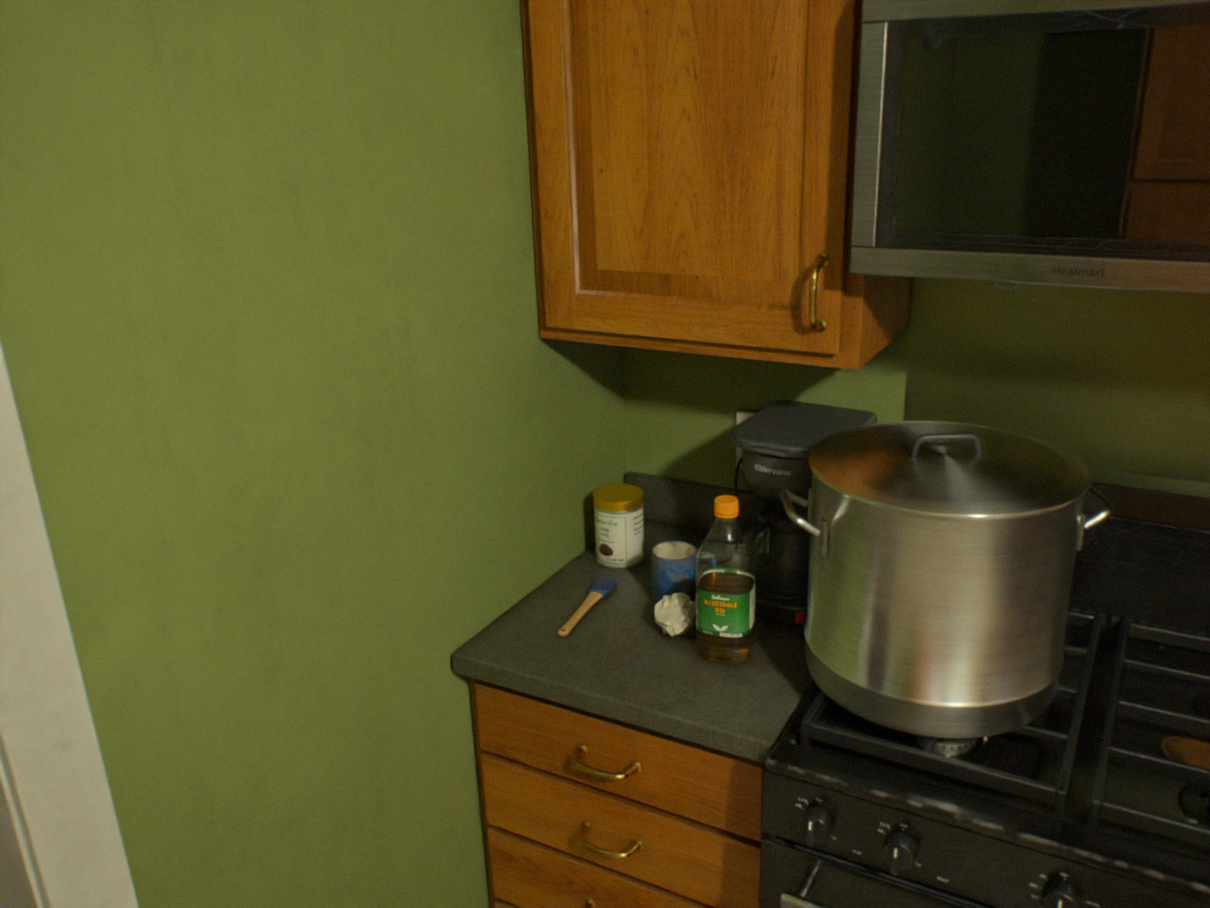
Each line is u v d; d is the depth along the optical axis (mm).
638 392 2098
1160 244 1216
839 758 1378
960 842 1272
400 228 1444
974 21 1236
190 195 1135
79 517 1072
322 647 1426
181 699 1223
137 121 1066
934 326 1763
